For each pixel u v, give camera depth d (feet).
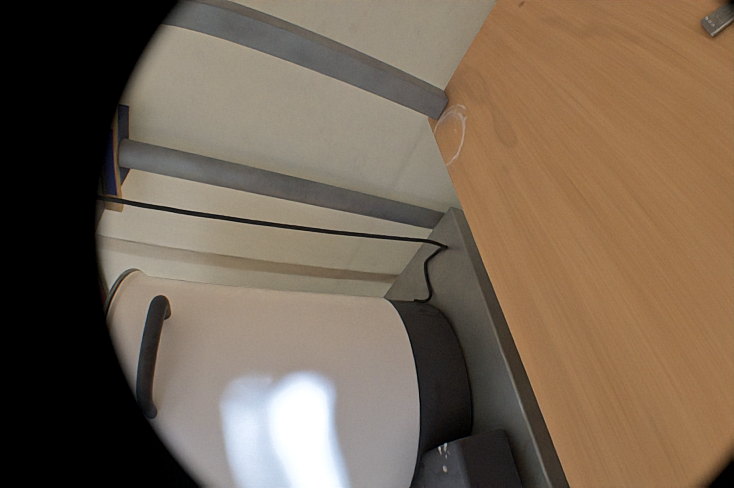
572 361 0.577
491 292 1.511
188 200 1.724
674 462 0.396
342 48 0.951
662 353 0.450
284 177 1.630
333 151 1.767
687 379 0.413
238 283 2.410
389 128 1.750
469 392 1.389
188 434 0.764
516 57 0.868
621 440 0.470
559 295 0.627
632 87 0.562
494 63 0.953
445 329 1.555
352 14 1.266
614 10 0.613
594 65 0.641
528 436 1.110
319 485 0.959
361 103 1.594
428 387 1.291
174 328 0.906
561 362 0.596
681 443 0.396
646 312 0.483
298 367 1.047
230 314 1.065
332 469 0.985
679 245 0.458
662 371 0.444
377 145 1.815
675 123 0.487
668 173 0.488
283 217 2.046
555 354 0.610
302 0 1.167
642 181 0.524
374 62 1.011
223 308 1.074
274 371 0.996
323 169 1.842
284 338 1.095
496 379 1.298
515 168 0.798
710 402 0.380
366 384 1.145
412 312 1.586
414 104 1.126
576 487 0.512
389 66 1.061
